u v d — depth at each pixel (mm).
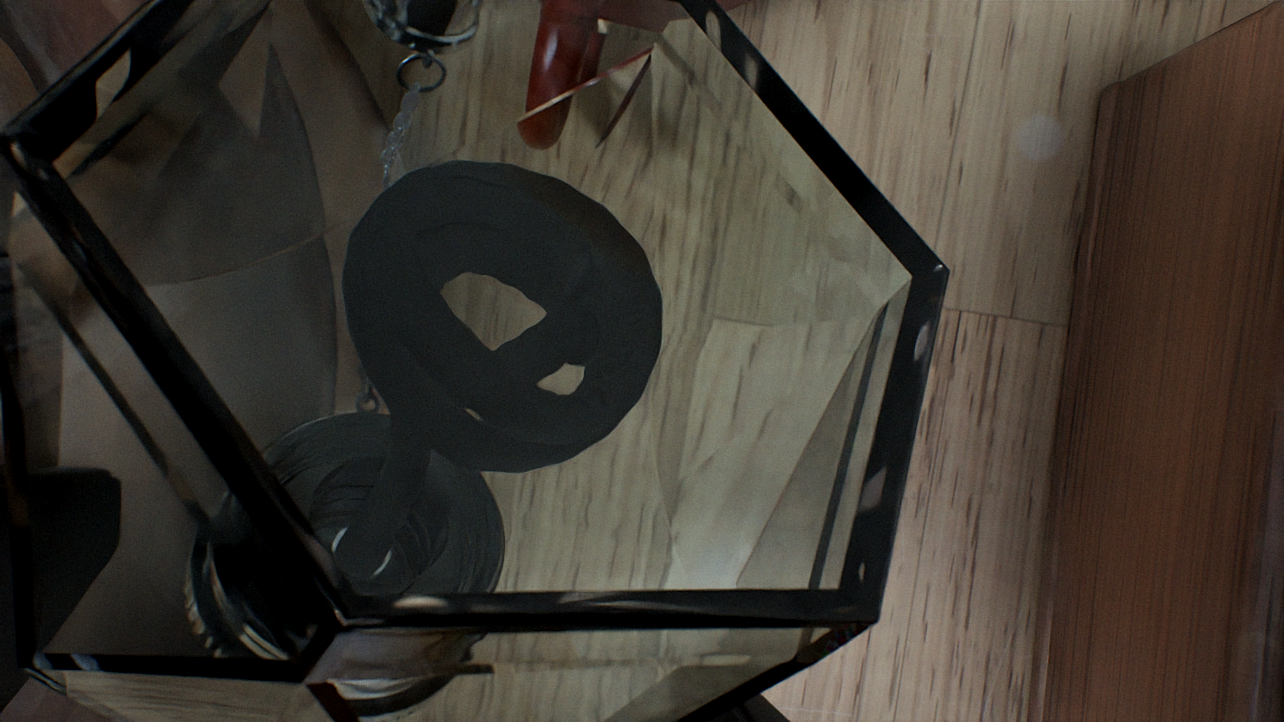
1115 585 220
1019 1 257
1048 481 260
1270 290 178
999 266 259
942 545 260
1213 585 185
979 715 261
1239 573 178
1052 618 250
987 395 259
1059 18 257
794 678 261
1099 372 238
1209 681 184
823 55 258
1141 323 221
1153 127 227
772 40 258
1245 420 181
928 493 260
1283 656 175
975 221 259
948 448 260
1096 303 244
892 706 261
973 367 259
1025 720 261
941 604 261
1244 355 183
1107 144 251
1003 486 260
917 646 261
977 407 259
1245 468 179
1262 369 177
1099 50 258
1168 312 210
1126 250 232
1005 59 258
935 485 260
